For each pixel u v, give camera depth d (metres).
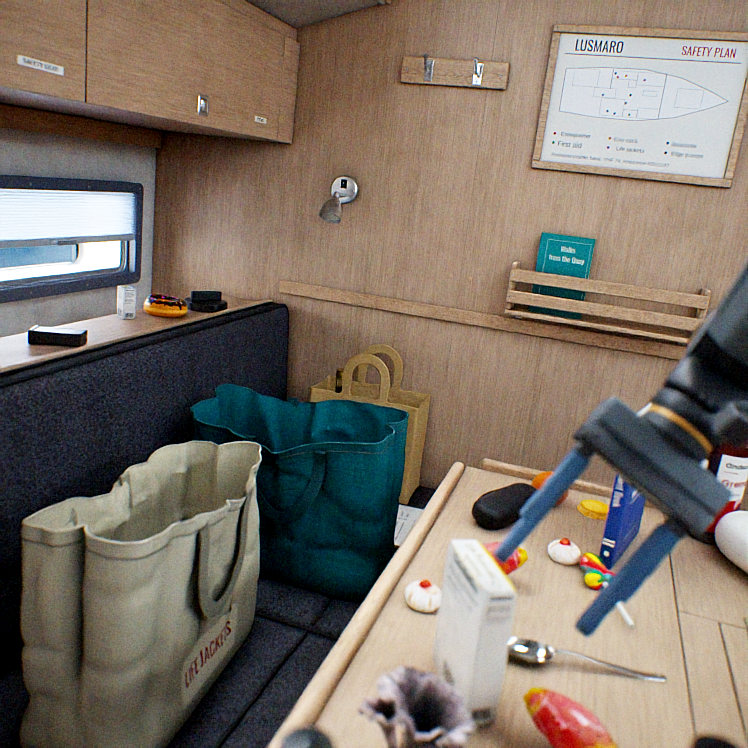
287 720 0.674
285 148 1.902
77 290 1.777
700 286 1.646
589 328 1.743
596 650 0.861
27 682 0.904
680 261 1.649
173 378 1.458
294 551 1.360
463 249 1.803
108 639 0.855
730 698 0.801
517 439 1.857
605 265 1.703
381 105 1.798
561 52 1.638
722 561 1.121
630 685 0.804
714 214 1.607
